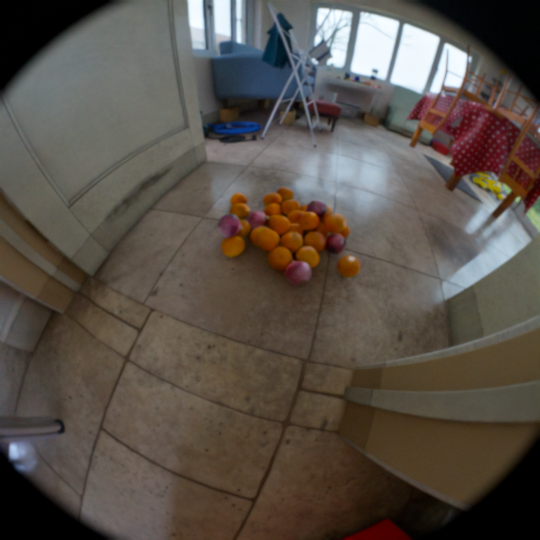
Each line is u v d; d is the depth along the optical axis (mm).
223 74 1054
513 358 63
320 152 1028
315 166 895
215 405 327
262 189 741
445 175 1147
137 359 367
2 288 221
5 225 179
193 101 593
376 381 266
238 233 538
